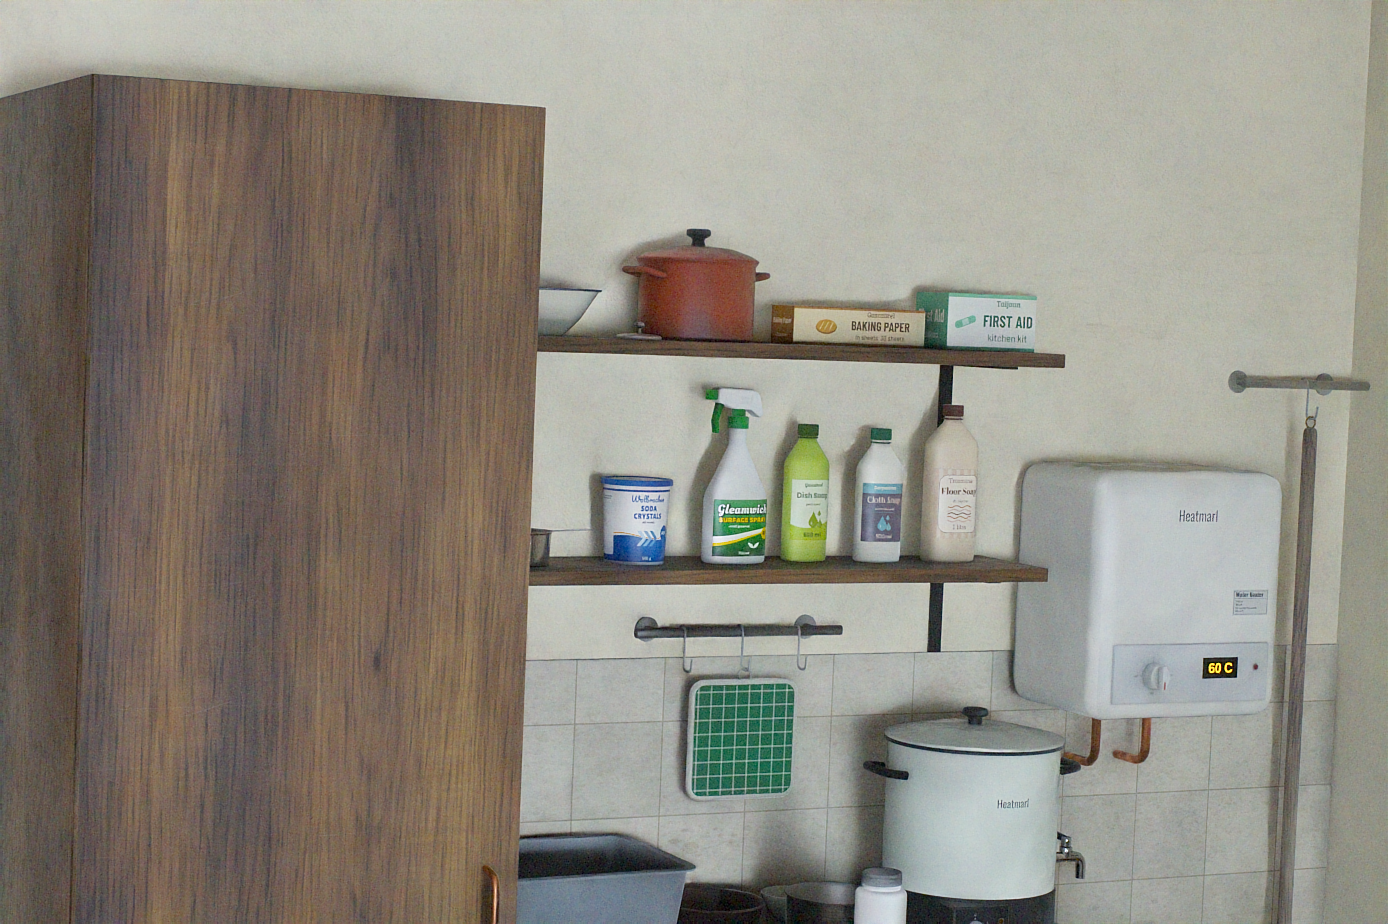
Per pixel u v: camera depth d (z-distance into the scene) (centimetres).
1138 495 430.0
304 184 335.7
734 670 431.9
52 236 344.5
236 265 332.8
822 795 440.4
